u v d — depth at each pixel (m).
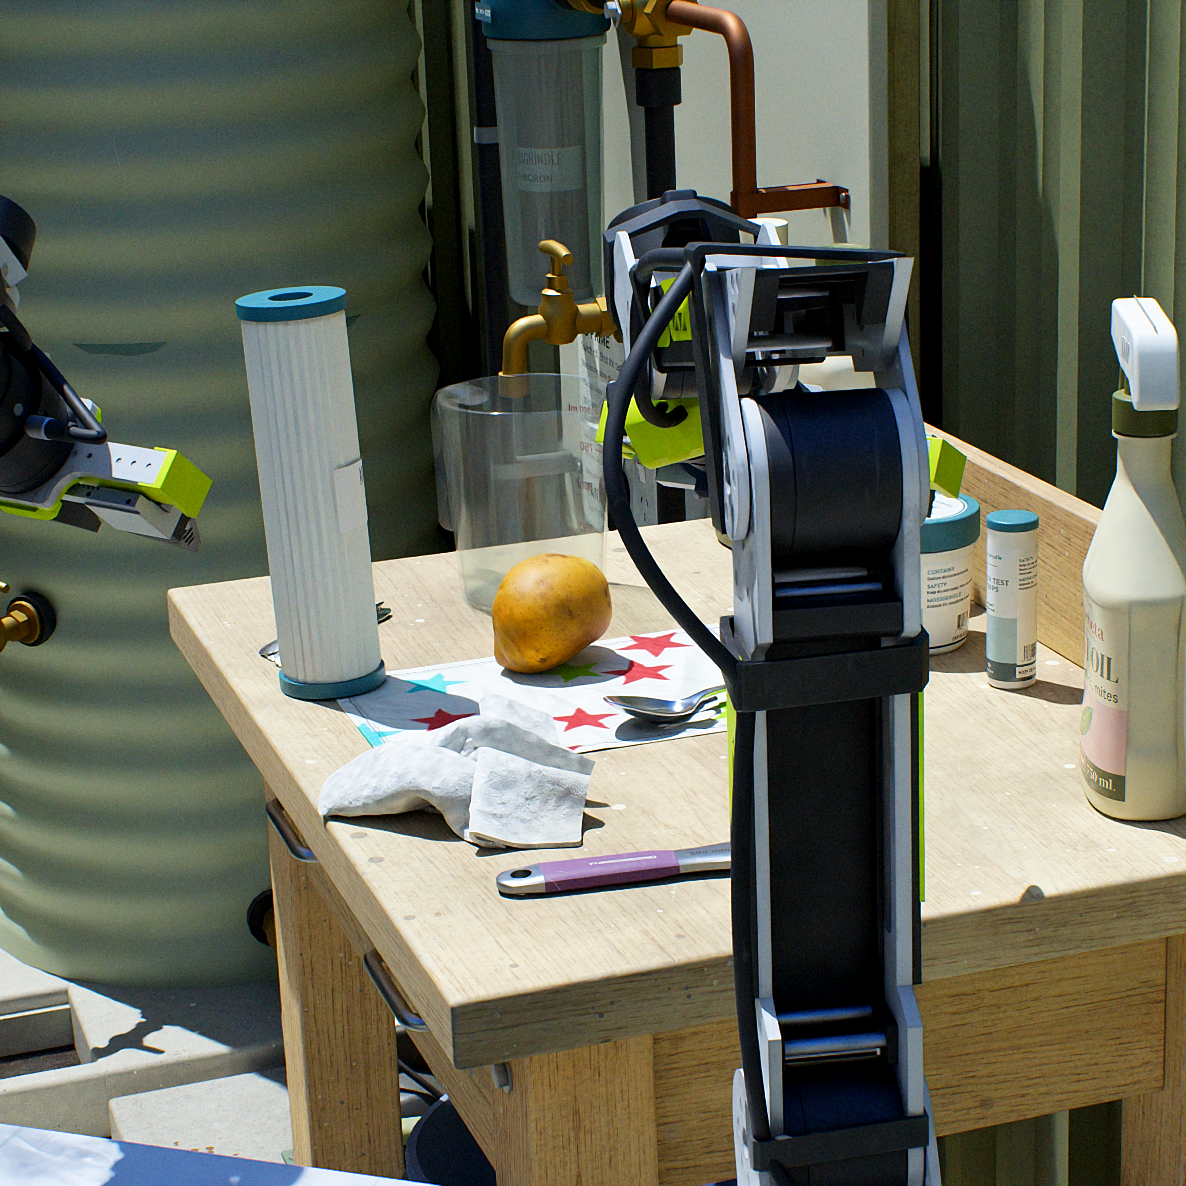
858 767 1.049
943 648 1.794
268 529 1.746
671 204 1.275
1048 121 2.027
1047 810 1.537
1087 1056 1.552
